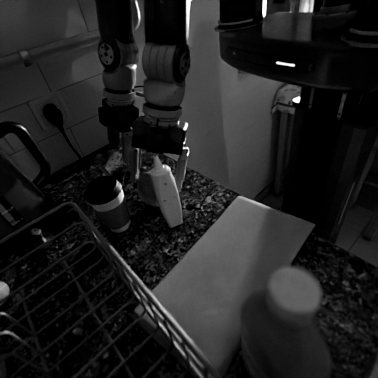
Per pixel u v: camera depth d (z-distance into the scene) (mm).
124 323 359
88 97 689
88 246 482
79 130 710
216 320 336
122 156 592
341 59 404
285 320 152
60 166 717
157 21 340
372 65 383
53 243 503
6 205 464
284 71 489
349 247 1359
